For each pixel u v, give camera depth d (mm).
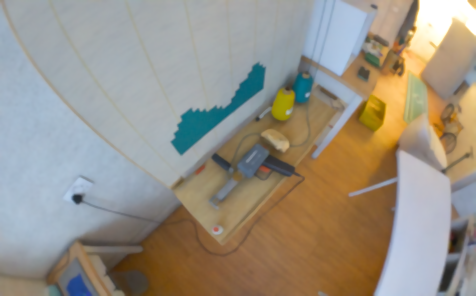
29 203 277
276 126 788
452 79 1702
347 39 642
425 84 2358
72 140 387
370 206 1329
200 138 581
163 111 380
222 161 659
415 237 552
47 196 356
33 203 296
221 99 530
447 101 2197
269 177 677
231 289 1057
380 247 1128
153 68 286
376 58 934
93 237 693
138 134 359
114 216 775
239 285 1075
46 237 377
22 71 144
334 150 1613
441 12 1390
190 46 315
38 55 96
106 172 586
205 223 594
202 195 644
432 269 417
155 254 1169
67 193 437
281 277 1099
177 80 353
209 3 266
